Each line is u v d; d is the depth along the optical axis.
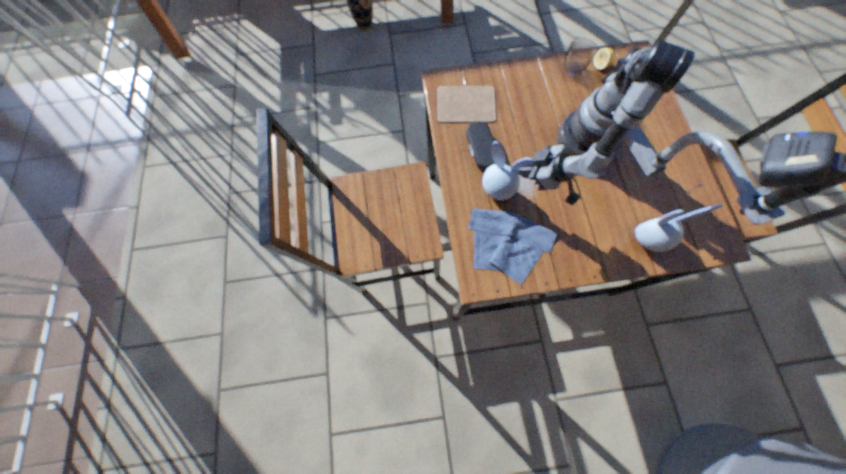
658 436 1.383
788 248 1.616
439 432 1.410
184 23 2.203
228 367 1.516
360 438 1.411
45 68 2.113
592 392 1.442
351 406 1.451
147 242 1.720
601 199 0.950
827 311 1.519
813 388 1.422
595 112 0.841
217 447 1.416
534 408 1.428
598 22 2.104
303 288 1.621
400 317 1.564
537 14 2.140
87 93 2.040
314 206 1.757
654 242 0.835
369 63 2.052
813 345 1.476
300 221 0.981
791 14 2.080
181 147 1.897
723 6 2.117
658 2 2.143
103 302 1.627
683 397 1.426
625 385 1.447
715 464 1.150
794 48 1.996
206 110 1.974
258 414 1.451
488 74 1.101
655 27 2.078
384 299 1.593
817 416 1.389
